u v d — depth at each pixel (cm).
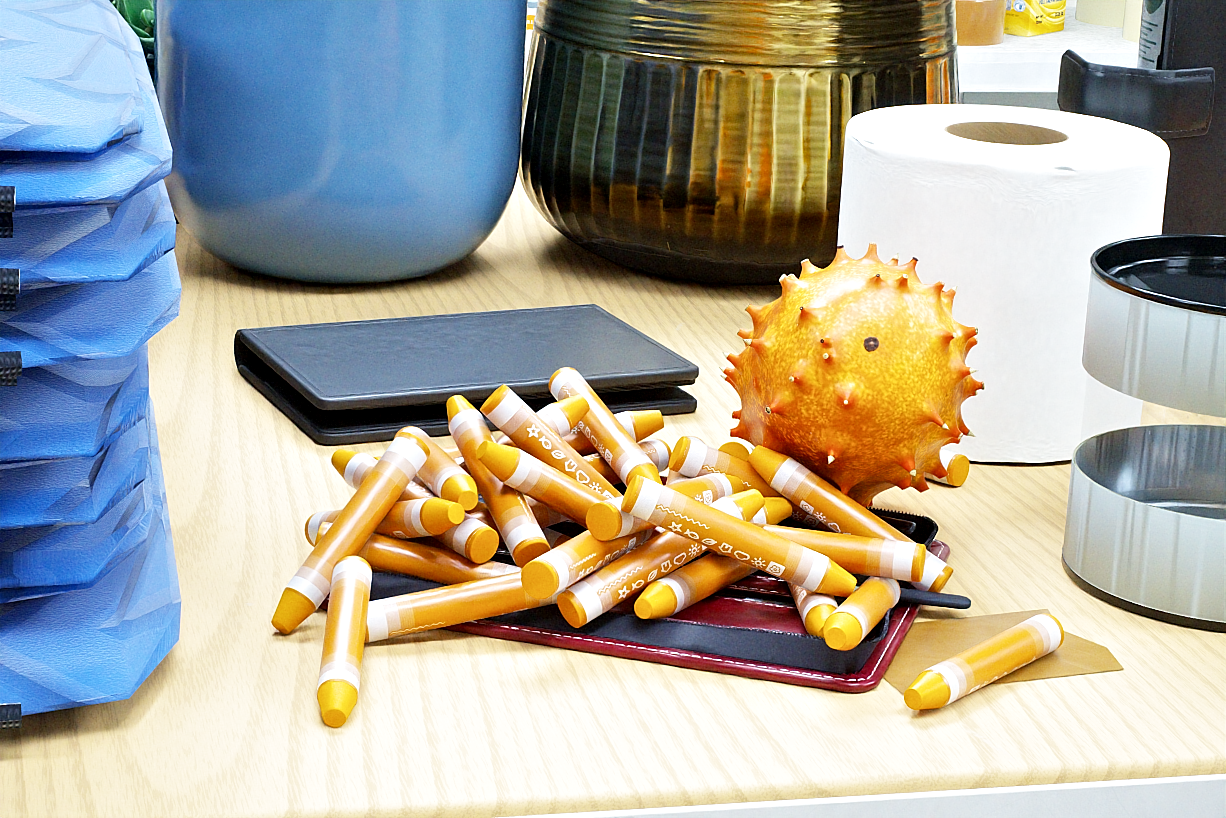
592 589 75.2
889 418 79.2
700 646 74.9
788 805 67.2
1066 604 80.6
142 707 70.2
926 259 92.2
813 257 112.9
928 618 79.0
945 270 92.0
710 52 109.9
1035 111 100.2
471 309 110.7
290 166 108.5
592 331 101.7
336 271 111.3
